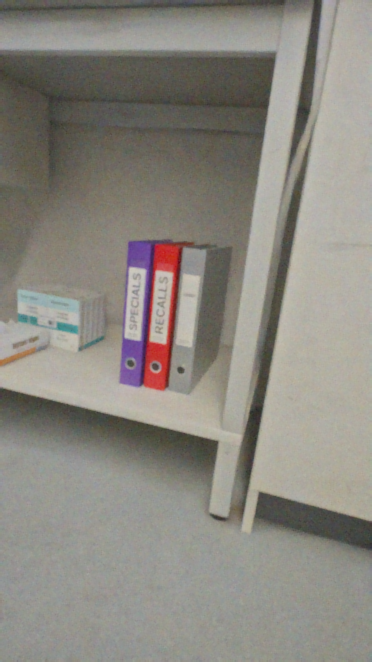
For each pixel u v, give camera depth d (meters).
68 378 0.879
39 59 0.873
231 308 1.251
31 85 1.072
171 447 1.013
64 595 0.596
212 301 0.918
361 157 0.537
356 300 0.583
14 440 0.968
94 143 1.244
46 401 1.178
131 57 0.804
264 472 0.693
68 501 0.788
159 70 0.858
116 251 1.311
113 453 0.961
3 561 0.641
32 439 0.981
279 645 0.559
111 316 1.376
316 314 0.604
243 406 0.706
